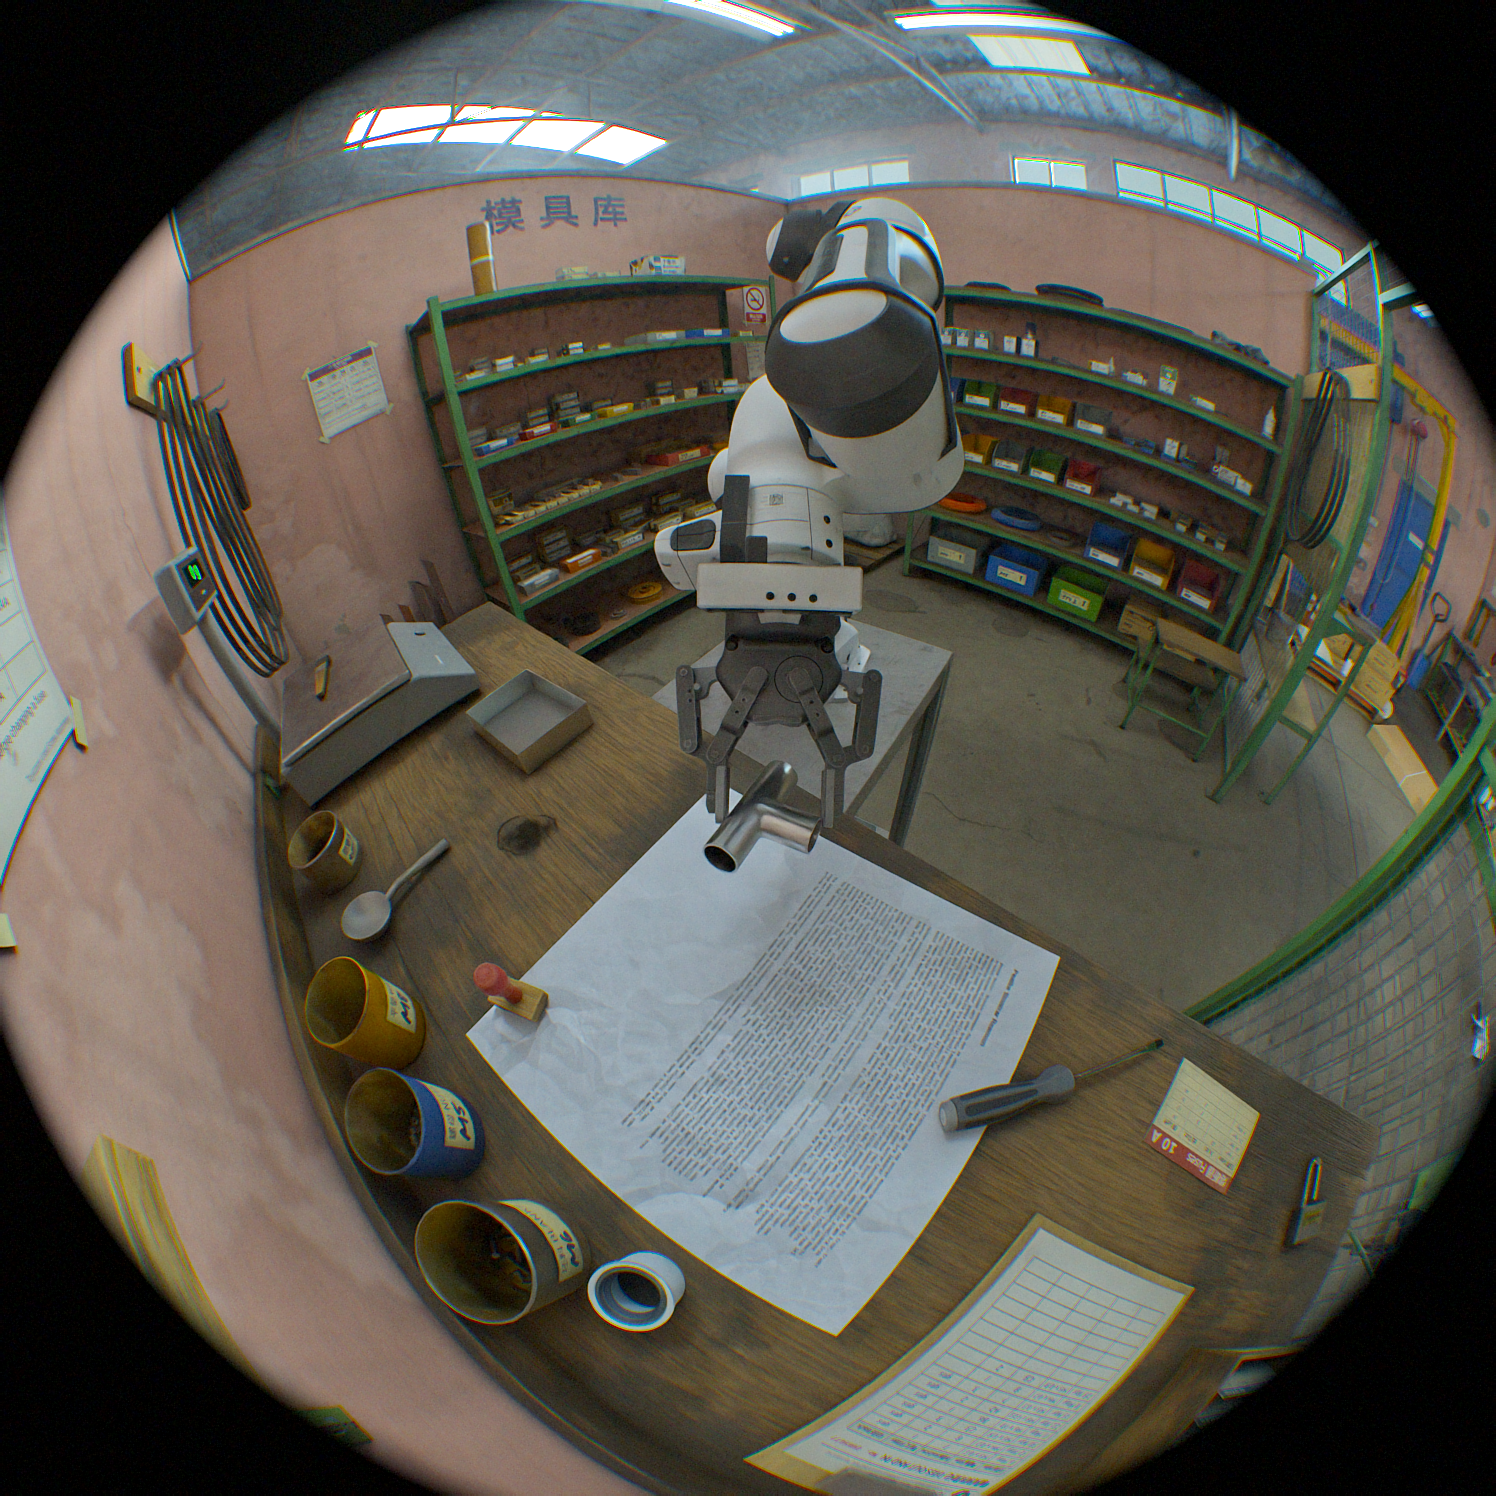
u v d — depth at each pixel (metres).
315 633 1.394
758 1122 0.291
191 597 0.305
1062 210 0.958
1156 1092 0.252
